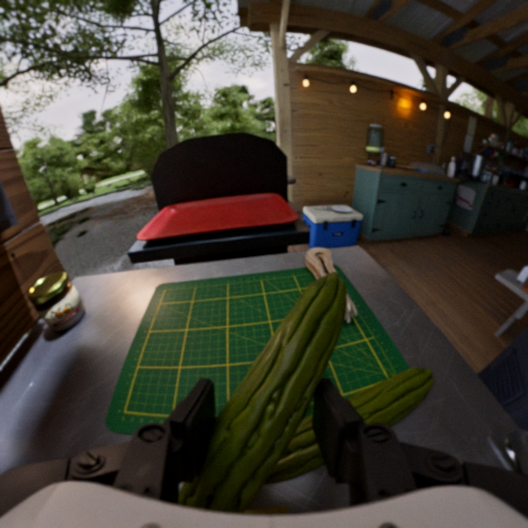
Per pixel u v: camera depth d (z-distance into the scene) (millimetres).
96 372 162
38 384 133
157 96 9261
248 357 185
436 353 154
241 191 691
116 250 2541
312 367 82
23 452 75
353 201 2311
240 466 55
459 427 89
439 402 113
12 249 185
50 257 266
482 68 1256
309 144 1938
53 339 192
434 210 1987
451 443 82
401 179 1749
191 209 641
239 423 67
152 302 260
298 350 86
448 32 1089
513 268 1443
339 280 122
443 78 1444
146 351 190
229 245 433
